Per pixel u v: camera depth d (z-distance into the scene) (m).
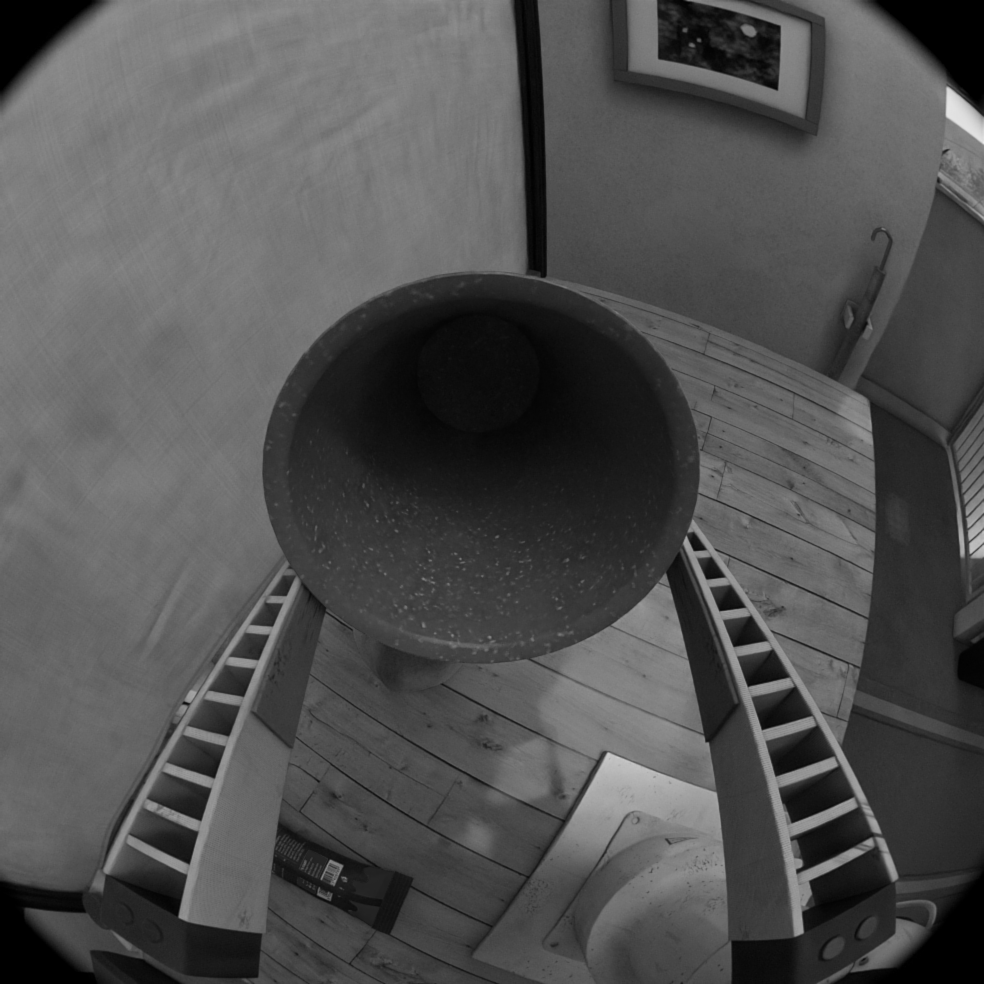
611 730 0.304
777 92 0.329
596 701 0.318
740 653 0.070
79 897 0.156
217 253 0.222
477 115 0.366
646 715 0.307
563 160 0.623
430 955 0.207
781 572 0.357
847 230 0.443
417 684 0.291
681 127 0.476
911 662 0.907
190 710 0.067
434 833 0.269
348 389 0.101
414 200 0.354
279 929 0.212
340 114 0.239
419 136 0.315
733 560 0.369
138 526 0.246
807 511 0.387
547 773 0.291
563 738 0.305
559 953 0.193
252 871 0.053
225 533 0.323
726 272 0.637
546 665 0.337
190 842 0.056
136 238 0.167
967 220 0.618
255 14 0.126
